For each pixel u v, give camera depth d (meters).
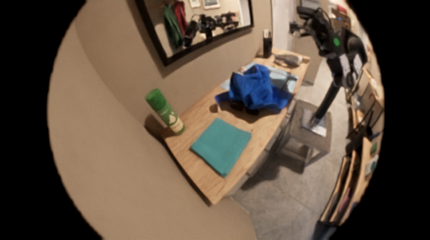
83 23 0.079
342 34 0.220
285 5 0.717
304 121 0.741
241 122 0.403
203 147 0.354
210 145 0.358
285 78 0.511
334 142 0.877
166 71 0.365
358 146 0.463
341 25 1.157
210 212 0.240
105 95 0.198
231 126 0.391
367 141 0.341
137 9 0.188
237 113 0.434
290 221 0.562
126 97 0.297
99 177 0.062
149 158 0.231
